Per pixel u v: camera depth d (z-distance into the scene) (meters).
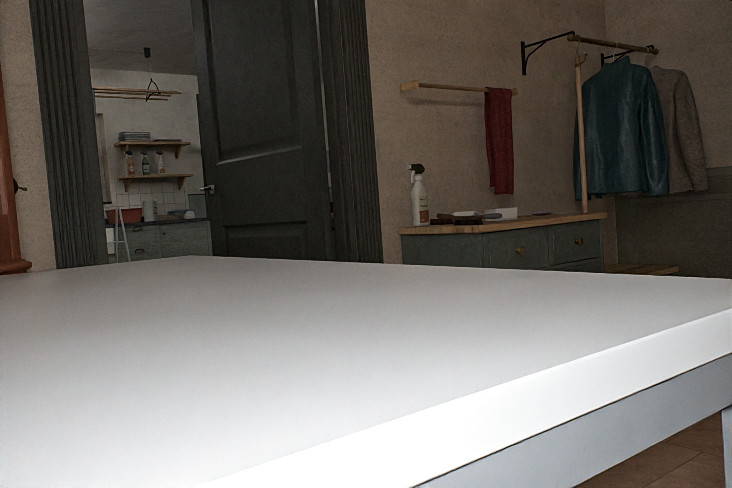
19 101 1.863
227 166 3.149
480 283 0.633
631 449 0.364
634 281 0.571
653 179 3.064
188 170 7.638
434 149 2.863
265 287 0.736
